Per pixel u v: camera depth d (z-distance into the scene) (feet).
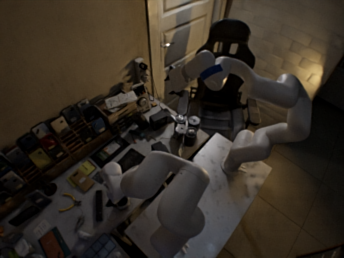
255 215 5.373
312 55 4.531
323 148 6.841
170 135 4.168
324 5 3.669
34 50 2.533
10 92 2.579
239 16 5.341
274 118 6.513
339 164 6.381
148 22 3.766
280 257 4.621
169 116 4.485
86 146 3.689
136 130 4.251
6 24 2.069
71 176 3.479
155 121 4.012
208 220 3.106
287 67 5.206
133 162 3.708
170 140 4.083
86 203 3.219
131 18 3.455
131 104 4.008
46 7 2.328
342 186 5.831
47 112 3.244
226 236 2.942
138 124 4.032
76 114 3.676
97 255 2.702
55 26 2.568
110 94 4.149
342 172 6.169
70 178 3.483
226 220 3.103
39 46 2.556
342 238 4.739
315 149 6.817
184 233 1.336
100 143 3.952
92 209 3.157
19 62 2.462
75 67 3.189
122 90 4.182
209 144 4.074
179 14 4.568
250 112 4.943
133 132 4.130
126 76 4.205
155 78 4.926
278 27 4.756
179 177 1.521
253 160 2.689
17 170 3.147
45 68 2.804
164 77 5.587
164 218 1.332
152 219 3.115
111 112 3.750
